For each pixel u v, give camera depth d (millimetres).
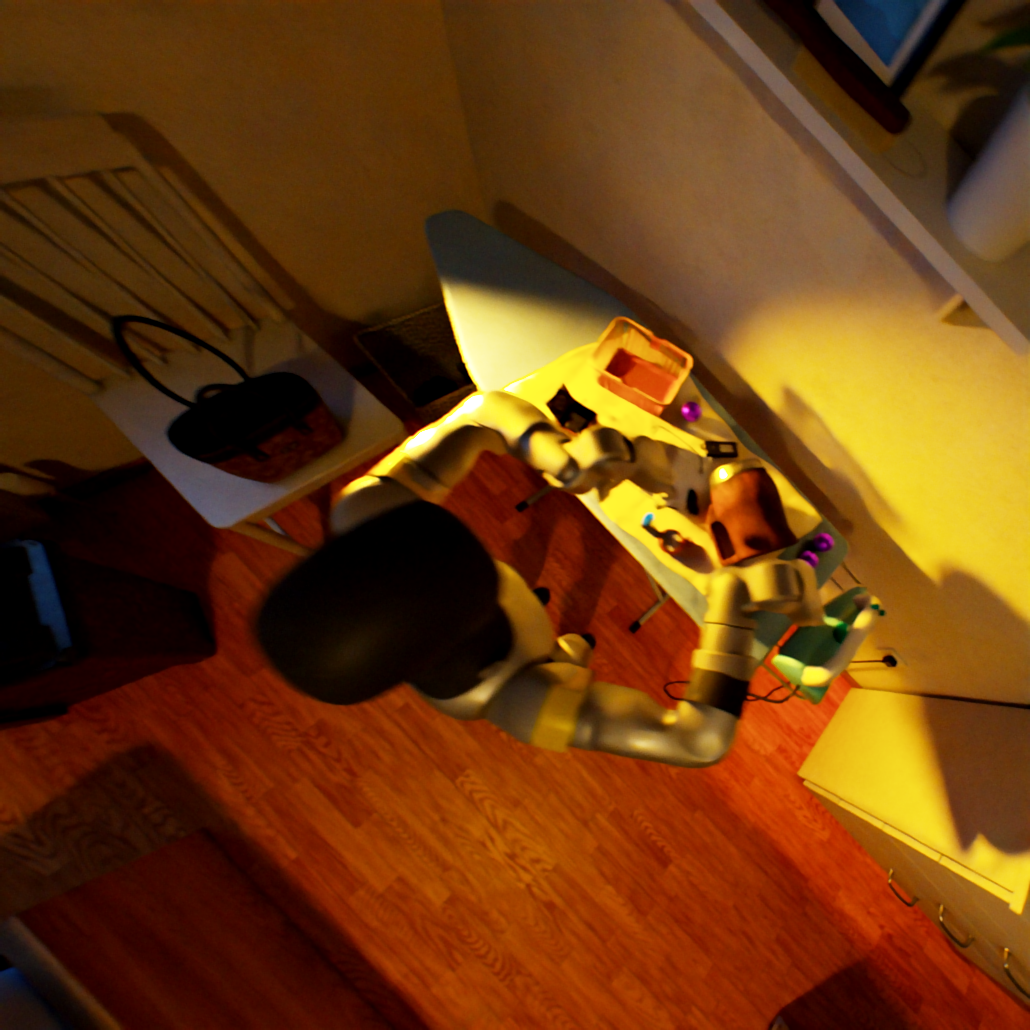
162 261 926
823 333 806
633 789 1393
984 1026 1540
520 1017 1139
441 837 1196
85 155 703
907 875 1286
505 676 429
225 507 909
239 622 1191
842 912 1495
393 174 1111
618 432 503
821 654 762
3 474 948
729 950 1346
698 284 942
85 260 777
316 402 896
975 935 1174
